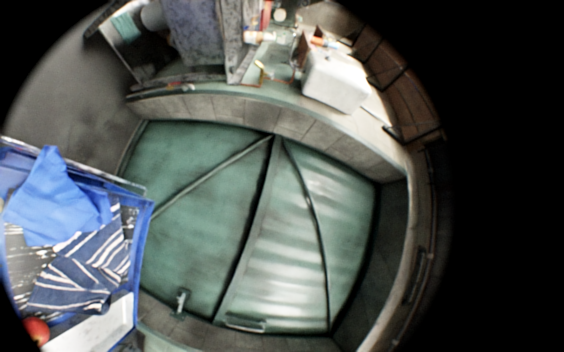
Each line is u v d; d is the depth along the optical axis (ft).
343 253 1.991
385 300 0.868
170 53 1.856
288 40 1.899
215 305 2.254
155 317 1.709
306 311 1.935
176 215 2.571
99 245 0.700
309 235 2.181
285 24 2.215
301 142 2.318
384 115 1.222
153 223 2.610
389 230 1.371
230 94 1.688
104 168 2.398
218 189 2.538
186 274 2.386
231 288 2.123
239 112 2.071
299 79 1.575
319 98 1.390
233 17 0.775
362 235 1.950
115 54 1.064
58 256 0.386
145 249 2.571
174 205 2.596
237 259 2.327
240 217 2.420
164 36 1.334
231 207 2.433
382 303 0.894
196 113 2.396
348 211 2.089
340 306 1.761
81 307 0.470
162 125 2.932
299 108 1.508
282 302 2.049
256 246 2.320
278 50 1.817
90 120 1.516
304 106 1.514
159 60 1.766
